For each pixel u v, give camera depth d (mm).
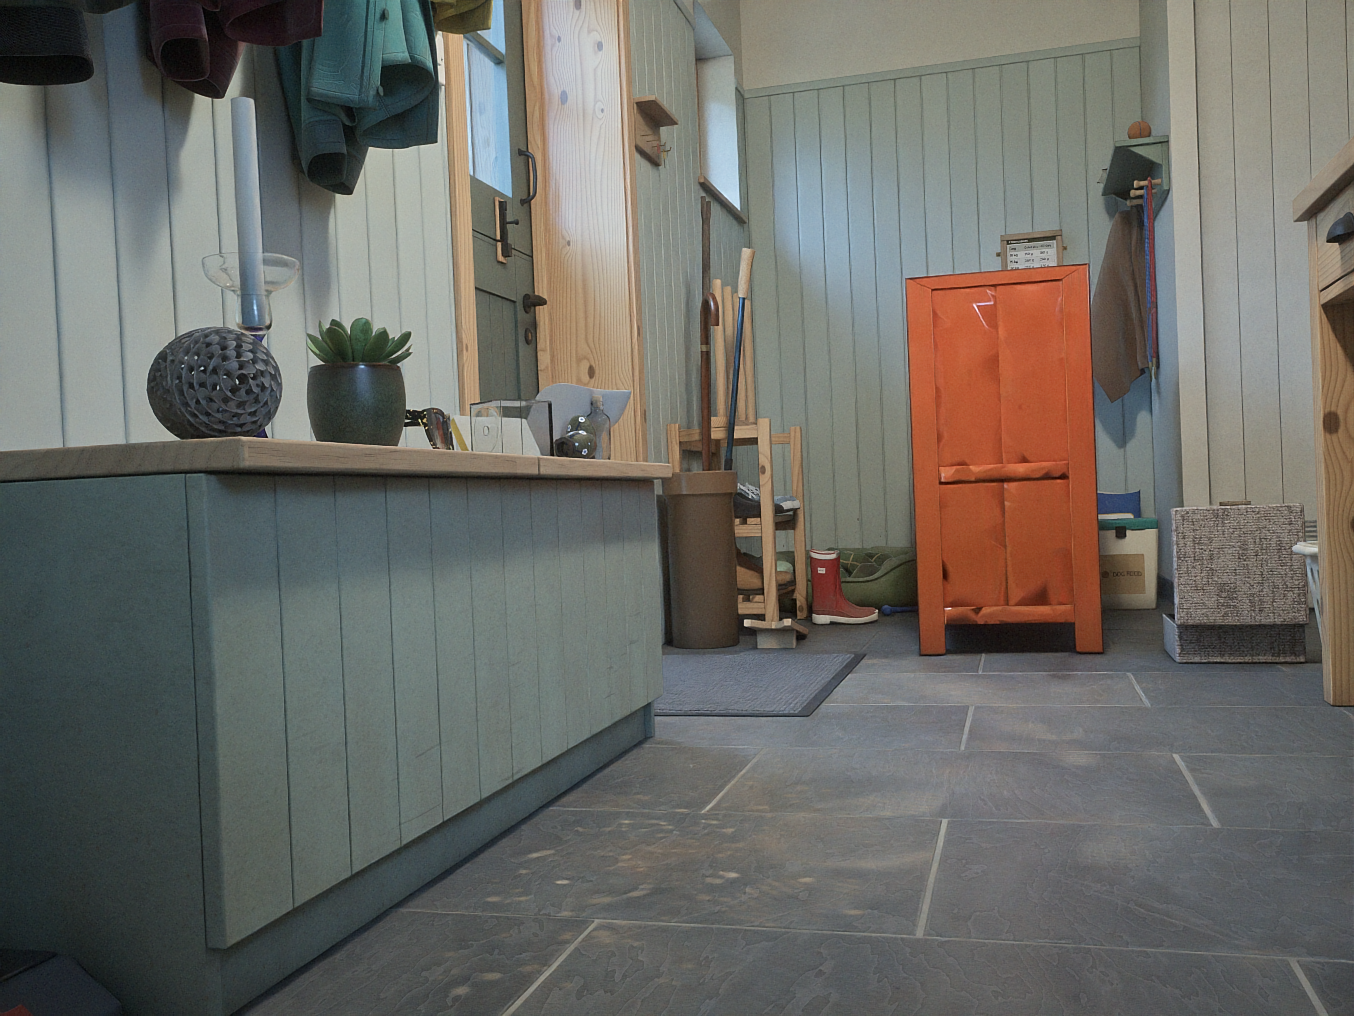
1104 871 1278
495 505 1463
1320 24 3569
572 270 3307
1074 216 4479
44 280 1308
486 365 3019
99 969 981
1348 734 1903
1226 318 3651
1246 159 3627
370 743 1167
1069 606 2905
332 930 1149
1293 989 969
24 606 992
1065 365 2895
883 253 4661
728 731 2126
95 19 1397
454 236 2248
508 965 1084
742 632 3687
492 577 1448
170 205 1508
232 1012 1004
